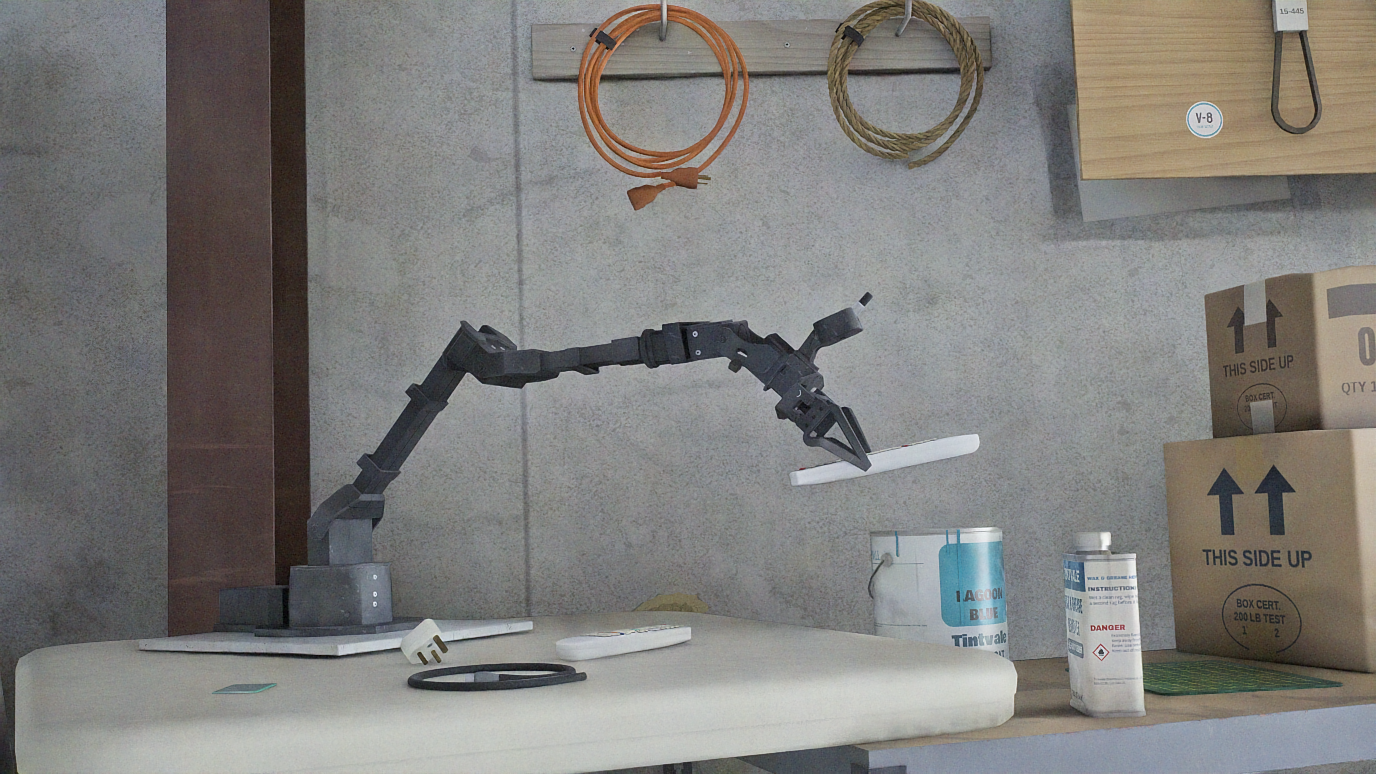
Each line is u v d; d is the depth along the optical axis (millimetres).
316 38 2467
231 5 2172
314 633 1733
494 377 1735
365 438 2409
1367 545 1780
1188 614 2062
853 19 2415
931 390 2457
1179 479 2080
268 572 2101
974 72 2419
